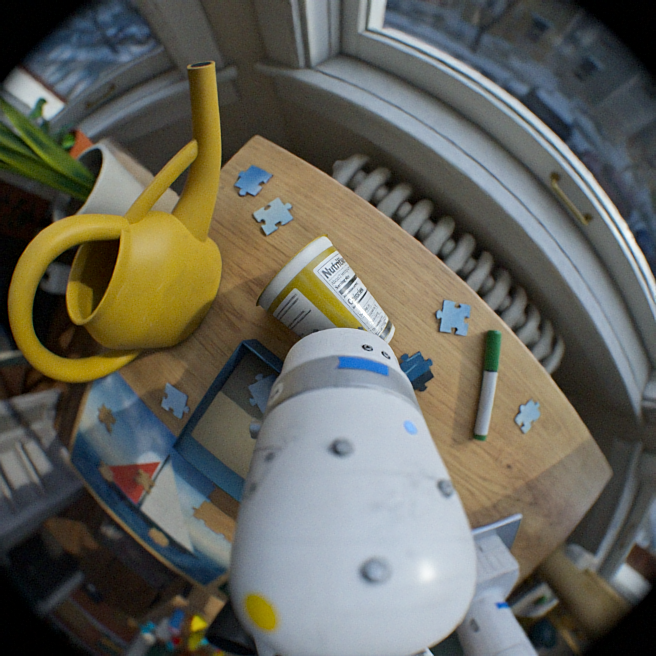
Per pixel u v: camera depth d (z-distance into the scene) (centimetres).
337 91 35.3
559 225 34.6
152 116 43.2
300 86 37.7
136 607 107.9
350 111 41.6
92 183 24.0
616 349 34.4
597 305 34.5
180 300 20.6
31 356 9.9
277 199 26.7
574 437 26.3
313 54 31.9
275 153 26.9
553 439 26.4
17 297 7.7
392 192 46.9
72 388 104.7
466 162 35.0
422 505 5.0
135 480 27.7
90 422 27.6
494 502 26.7
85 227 10.6
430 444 7.7
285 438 7.1
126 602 108.2
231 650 17.1
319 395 8.5
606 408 53.2
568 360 59.2
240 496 23.9
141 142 52.5
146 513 27.6
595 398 57.2
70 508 107.0
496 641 10.3
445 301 26.4
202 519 27.5
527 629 42.3
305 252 18.4
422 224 48.0
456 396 26.7
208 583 27.6
